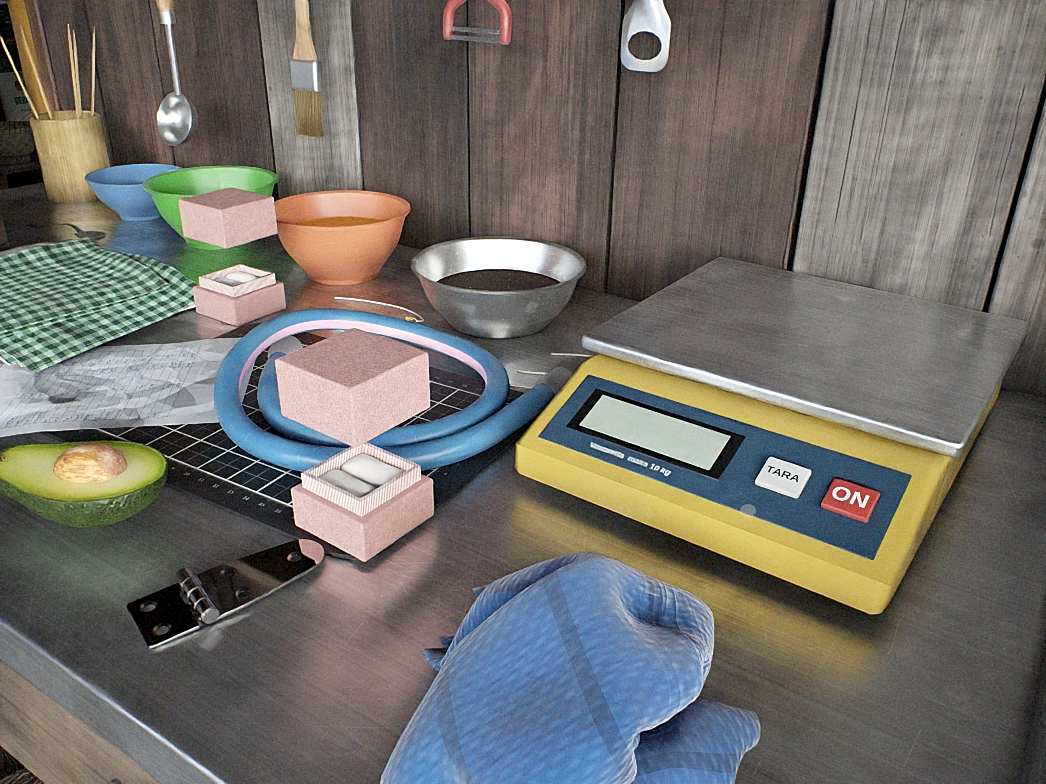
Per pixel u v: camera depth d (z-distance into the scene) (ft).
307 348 1.500
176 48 3.528
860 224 2.287
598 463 1.645
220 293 2.485
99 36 3.778
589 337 1.866
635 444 1.656
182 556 1.543
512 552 1.570
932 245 2.208
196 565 1.521
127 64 3.741
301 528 1.605
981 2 1.963
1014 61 1.969
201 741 1.184
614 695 0.992
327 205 2.992
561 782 0.963
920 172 2.161
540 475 1.715
